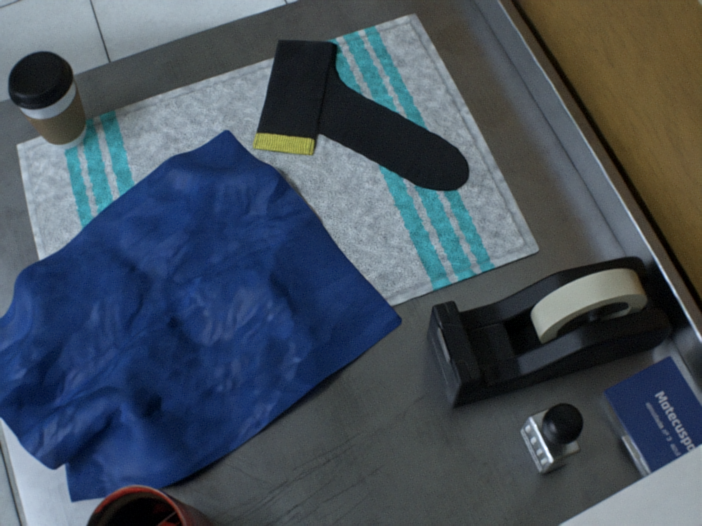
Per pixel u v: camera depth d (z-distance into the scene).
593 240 0.859
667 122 0.755
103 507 0.682
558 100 0.874
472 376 0.726
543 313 0.744
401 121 0.912
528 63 0.911
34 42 2.096
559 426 0.687
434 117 0.919
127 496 0.685
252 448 0.778
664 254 0.796
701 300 0.804
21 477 0.769
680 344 0.801
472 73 0.947
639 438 0.759
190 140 0.913
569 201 0.878
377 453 0.775
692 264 0.799
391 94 0.932
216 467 0.771
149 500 0.695
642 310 0.821
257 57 0.961
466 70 0.948
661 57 0.725
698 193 0.746
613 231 0.859
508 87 0.938
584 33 0.841
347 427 0.785
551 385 0.798
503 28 0.939
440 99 0.928
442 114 0.920
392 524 0.748
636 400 0.773
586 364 0.784
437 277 0.842
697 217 0.762
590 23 0.822
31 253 0.865
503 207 0.872
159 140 0.913
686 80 0.702
